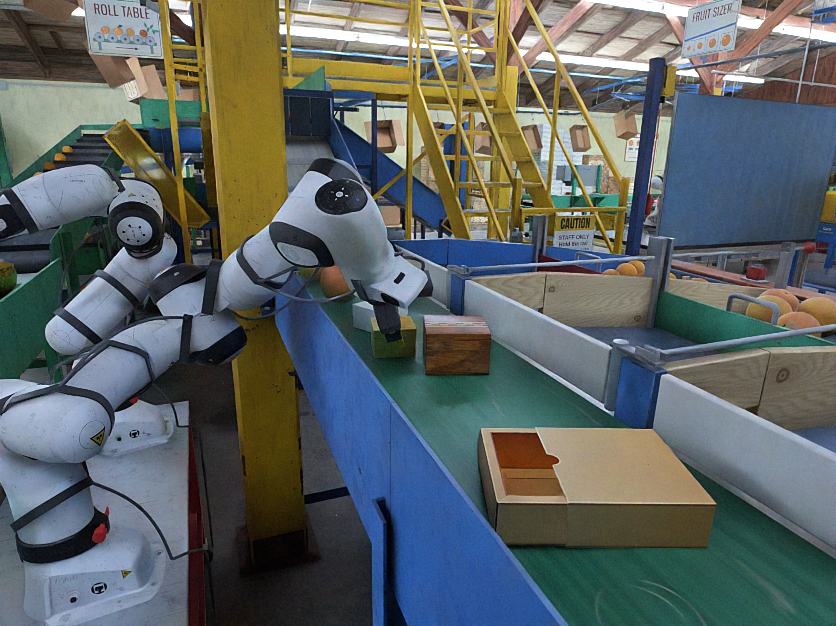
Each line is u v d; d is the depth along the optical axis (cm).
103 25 464.6
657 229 343.1
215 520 201.2
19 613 86.8
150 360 96.8
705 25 508.7
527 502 47.9
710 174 345.2
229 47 134.5
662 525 48.4
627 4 685.6
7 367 161.3
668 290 141.5
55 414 76.2
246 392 161.2
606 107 1177.3
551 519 48.6
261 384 162.3
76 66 806.6
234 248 148.5
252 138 142.4
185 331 100.3
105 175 112.4
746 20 762.2
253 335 157.2
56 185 107.2
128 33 473.0
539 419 73.6
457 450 65.4
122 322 135.2
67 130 822.7
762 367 75.6
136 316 449.7
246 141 142.1
